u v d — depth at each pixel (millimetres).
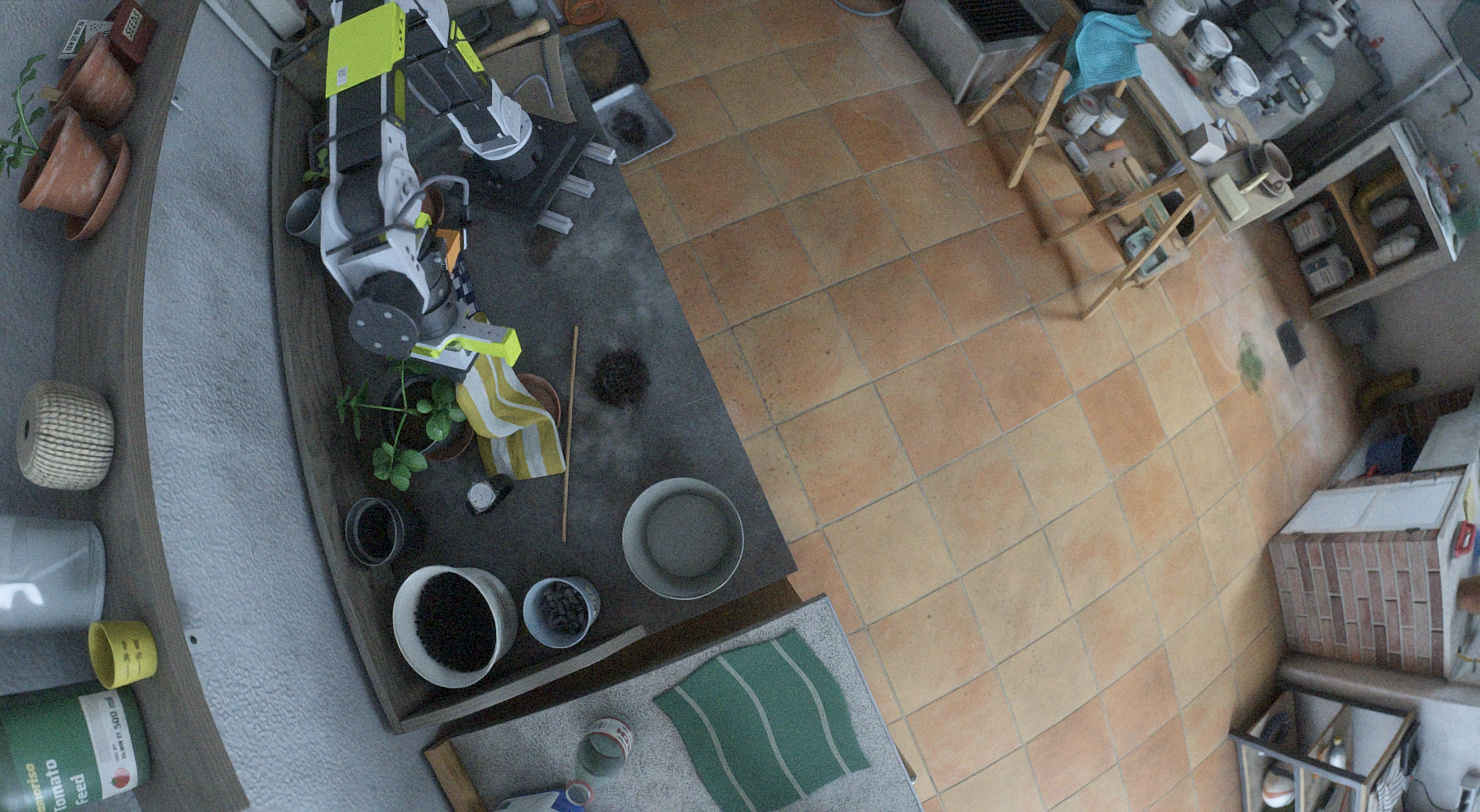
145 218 277
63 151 189
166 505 370
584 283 784
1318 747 1003
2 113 148
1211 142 887
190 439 433
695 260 1703
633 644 929
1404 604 860
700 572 715
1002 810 1410
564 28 1886
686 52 1851
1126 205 1256
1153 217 1410
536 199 777
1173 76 991
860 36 1869
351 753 487
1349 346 1679
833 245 1711
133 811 182
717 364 1648
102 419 218
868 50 1856
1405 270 1098
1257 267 1730
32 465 158
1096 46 1025
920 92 1823
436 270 444
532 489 736
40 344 233
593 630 705
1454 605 661
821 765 635
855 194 1743
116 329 247
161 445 385
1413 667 794
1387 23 803
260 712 388
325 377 719
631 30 1875
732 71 1832
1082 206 1751
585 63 1842
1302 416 1621
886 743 641
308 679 483
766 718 647
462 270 787
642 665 724
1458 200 835
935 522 1574
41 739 107
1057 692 1477
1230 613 1498
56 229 253
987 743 1455
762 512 732
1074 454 1602
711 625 820
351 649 588
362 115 346
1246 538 1543
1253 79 891
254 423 562
